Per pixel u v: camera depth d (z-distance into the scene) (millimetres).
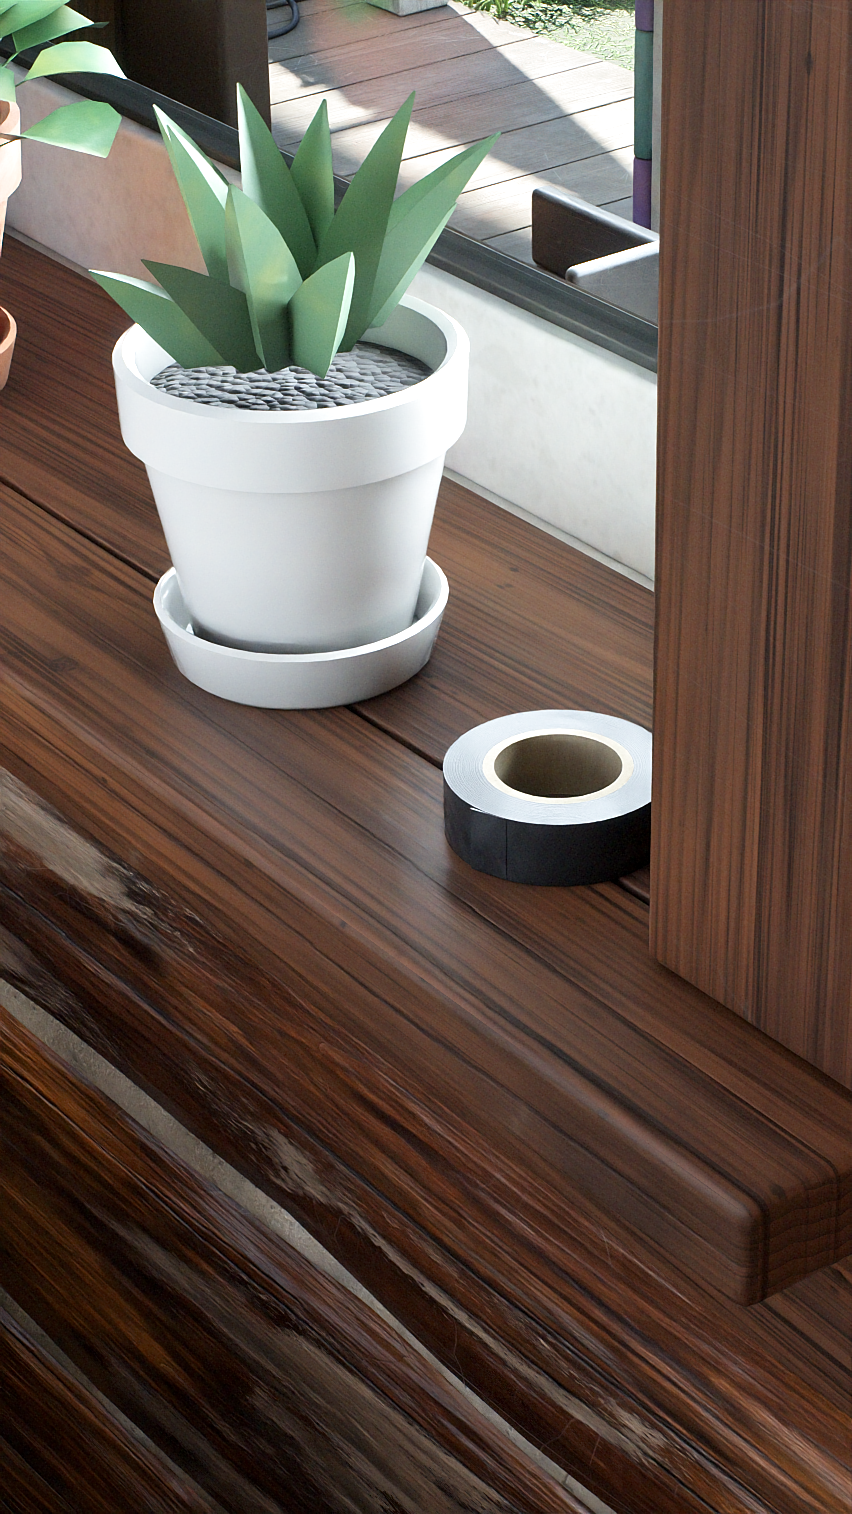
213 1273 1219
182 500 975
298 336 957
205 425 947
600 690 1007
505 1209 1029
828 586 773
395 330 1018
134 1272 1275
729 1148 812
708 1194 801
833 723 787
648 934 893
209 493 965
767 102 738
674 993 869
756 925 837
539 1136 855
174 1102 1206
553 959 884
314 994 1042
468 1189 1044
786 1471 952
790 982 833
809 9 718
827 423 755
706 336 780
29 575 1079
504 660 1025
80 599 1065
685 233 775
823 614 778
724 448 788
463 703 1002
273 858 930
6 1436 1436
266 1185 1173
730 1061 843
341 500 962
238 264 933
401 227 964
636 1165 822
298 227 979
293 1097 1131
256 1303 1201
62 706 1006
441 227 991
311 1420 1196
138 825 982
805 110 729
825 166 729
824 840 804
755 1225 794
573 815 909
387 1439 1150
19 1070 1309
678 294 784
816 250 740
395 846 934
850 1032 819
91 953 1219
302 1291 1175
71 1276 1325
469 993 871
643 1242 933
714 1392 969
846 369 745
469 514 1111
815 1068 840
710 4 743
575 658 1025
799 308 751
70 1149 1290
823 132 727
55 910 1231
